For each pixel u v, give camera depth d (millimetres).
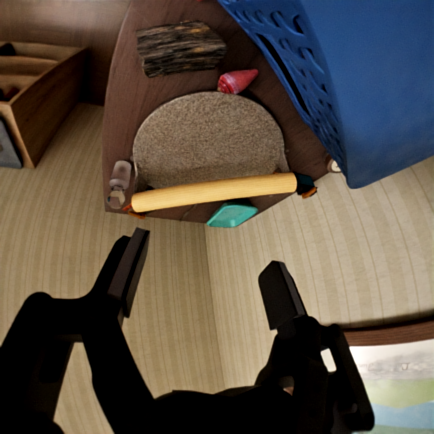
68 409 163
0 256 228
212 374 478
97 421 189
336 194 290
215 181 201
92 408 209
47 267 331
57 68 270
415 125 52
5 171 287
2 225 255
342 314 240
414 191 160
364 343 174
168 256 600
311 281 313
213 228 682
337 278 266
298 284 339
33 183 364
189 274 618
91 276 414
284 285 79
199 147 200
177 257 619
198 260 665
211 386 450
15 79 164
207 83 130
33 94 224
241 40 91
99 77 530
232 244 564
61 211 415
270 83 134
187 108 146
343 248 267
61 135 476
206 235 726
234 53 103
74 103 528
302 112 145
